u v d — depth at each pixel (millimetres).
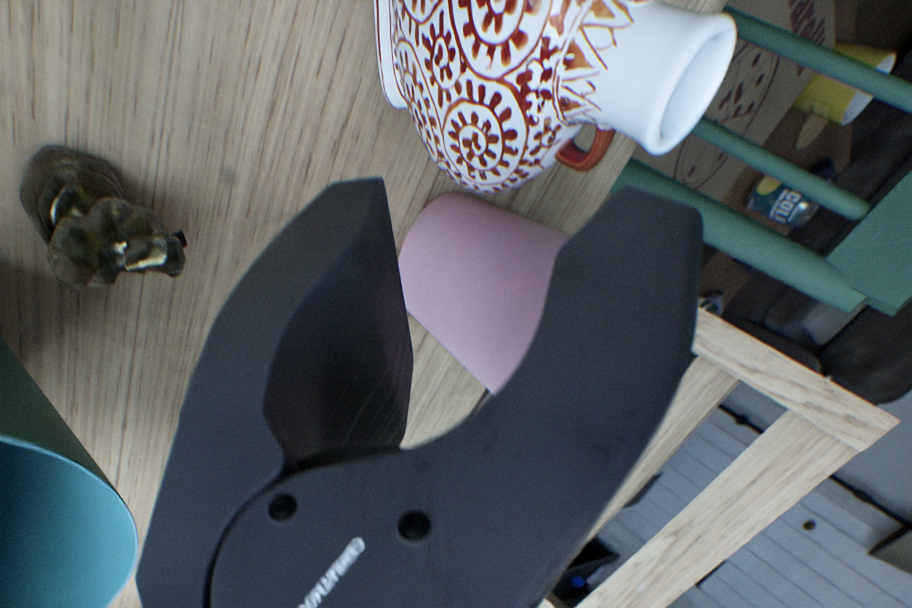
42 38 126
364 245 99
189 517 83
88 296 174
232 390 86
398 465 76
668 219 85
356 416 128
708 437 2579
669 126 129
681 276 79
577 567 2430
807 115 842
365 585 73
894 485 2148
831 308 1687
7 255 153
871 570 2249
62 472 149
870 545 2227
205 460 84
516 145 149
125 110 144
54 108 136
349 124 181
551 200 263
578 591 2986
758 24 413
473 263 203
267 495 80
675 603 2845
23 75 129
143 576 82
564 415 72
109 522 136
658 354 73
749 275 1163
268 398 86
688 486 2694
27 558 147
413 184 212
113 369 198
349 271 97
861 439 451
